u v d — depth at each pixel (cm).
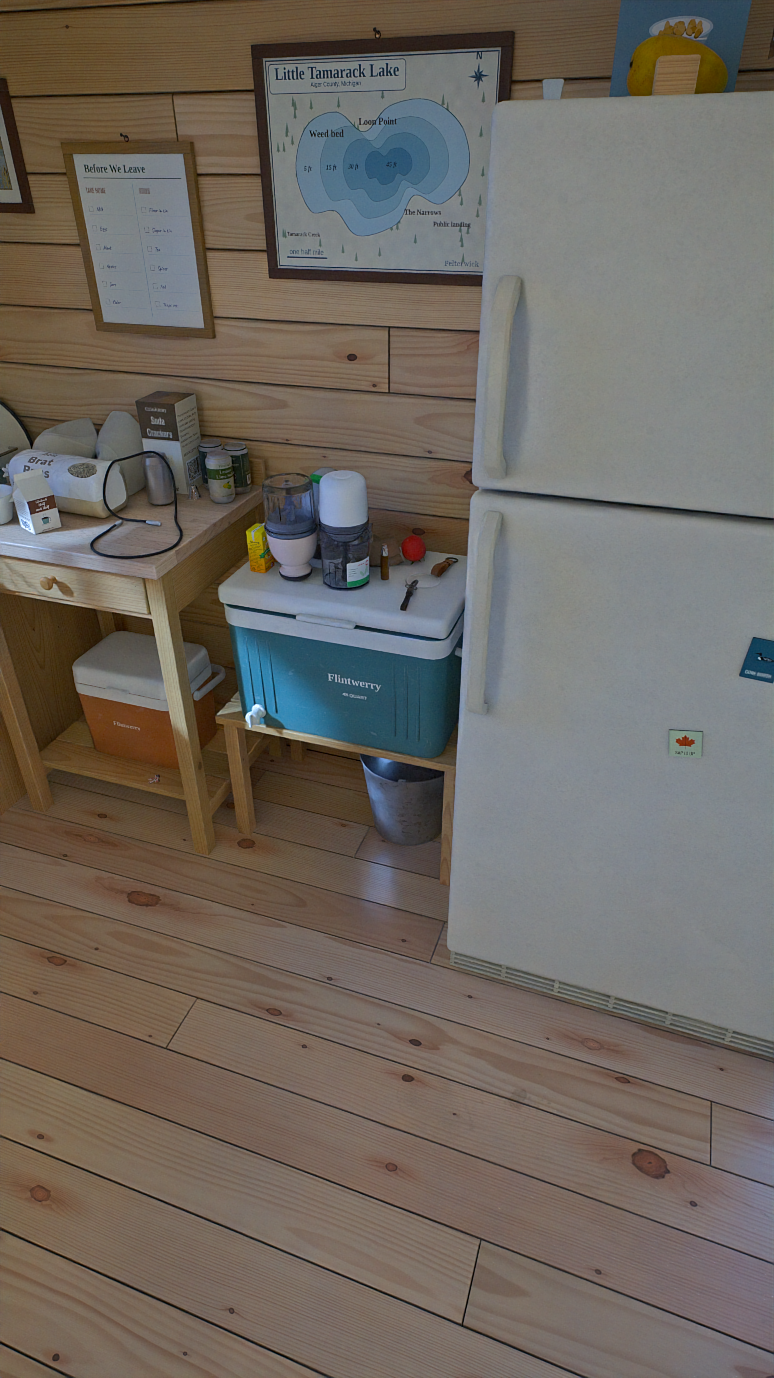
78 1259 145.3
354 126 170.0
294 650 191.7
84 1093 170.7
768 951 155.3
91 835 235.4
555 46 153.1
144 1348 134.6
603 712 140.2
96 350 218.2
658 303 105.8
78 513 200.5
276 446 214.9
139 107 183.1
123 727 232.3
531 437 120.1
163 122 183.0
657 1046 178.5
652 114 96.2
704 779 140.4
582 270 106.8
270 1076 173.3
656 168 98.7
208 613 252.6
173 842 232.7
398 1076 173.0
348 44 162.3
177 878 221.0
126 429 213.0
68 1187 155.3
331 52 163.9
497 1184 155.0
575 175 101.7
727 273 101.7
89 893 216.9
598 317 109.0
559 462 120.6
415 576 192.6
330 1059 176.4
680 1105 167.5
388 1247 146.3
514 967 182.2
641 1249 145.9
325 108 170.1
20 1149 161.3
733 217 98.6
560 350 112.6
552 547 127.8
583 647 135.0
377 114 167.5
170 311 204.6
